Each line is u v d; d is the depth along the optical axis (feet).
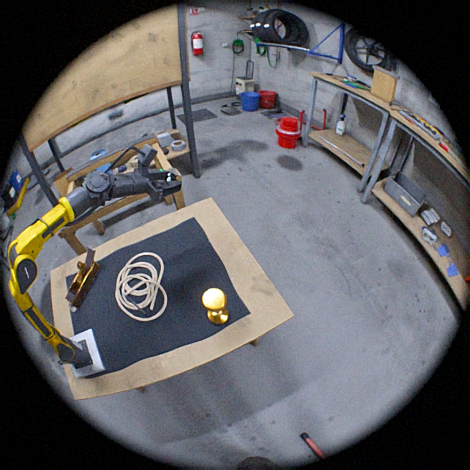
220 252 2.448
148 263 2.325
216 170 6.342
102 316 1.934
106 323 1.891
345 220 5.167
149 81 3.460
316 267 4.390
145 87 3.525
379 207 5.492
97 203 1.349
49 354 2.862
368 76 4.687
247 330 1.925
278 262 4.483
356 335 3.437
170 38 2.830
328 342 3.421
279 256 4.569
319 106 7.562
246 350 3.423
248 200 5.559
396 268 4.263
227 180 6.048
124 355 1.702
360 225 5.071
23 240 0.842
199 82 9.395
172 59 3.288
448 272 3.373
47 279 4.055
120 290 2.138
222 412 2.702
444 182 4.027
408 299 3.741
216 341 1.859
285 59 7.418
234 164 6.520
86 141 8.471
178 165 6.570
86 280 2.059
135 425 2.340
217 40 7.672
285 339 3.522
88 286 2.103
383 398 2.472
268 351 3.400
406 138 4.779
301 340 3.491
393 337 3.271
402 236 4.843
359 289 4.027
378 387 2.665
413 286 3.921
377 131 5.751
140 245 2.499
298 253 4.605
